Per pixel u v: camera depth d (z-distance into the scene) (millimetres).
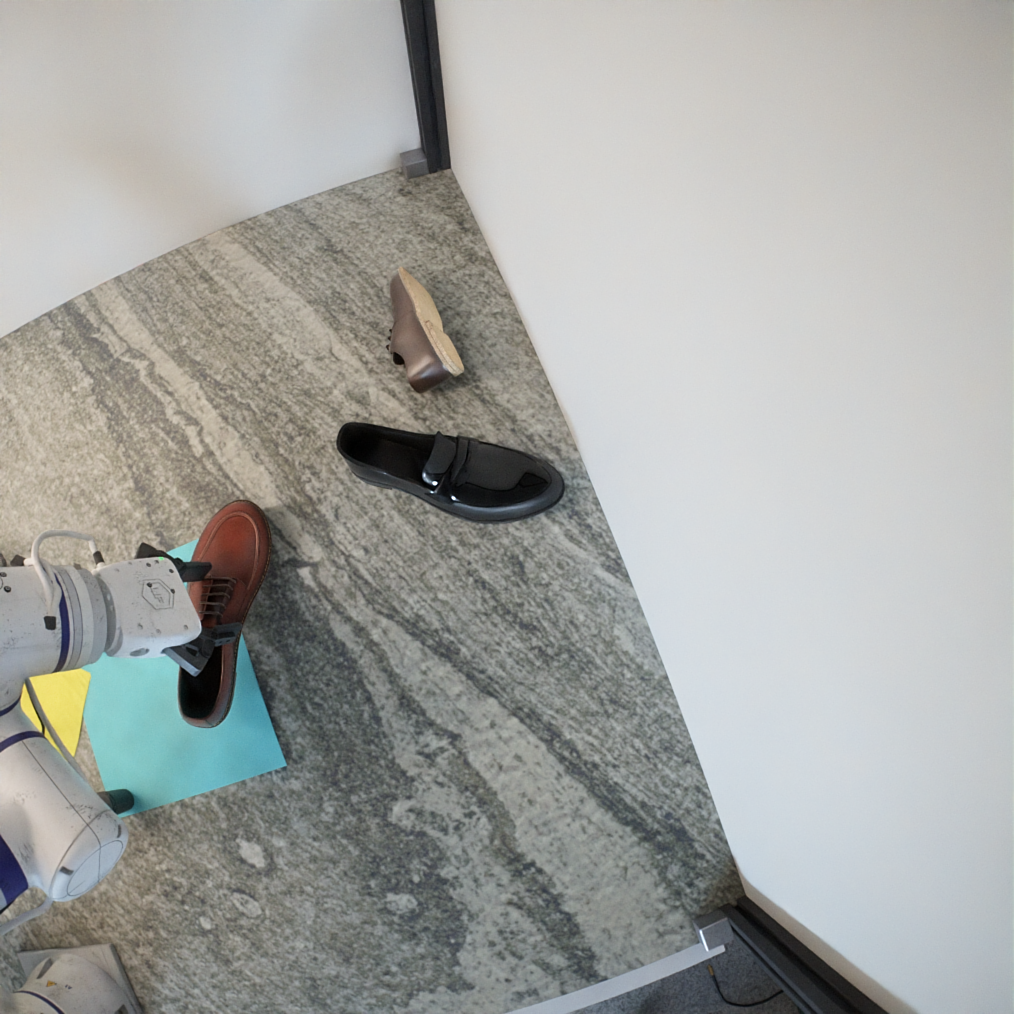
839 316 250
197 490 838
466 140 799
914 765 287
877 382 241
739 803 628
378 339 893
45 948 663
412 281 843
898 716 295
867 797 347
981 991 234
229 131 771
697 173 312
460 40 622
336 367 882
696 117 286
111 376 888
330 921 696
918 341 207
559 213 562
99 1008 589
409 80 806
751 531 419
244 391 875
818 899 464
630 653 782
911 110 158
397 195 963
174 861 711
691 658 652
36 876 365
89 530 825
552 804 736
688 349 417
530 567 809
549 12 382
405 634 789
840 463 290
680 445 494
